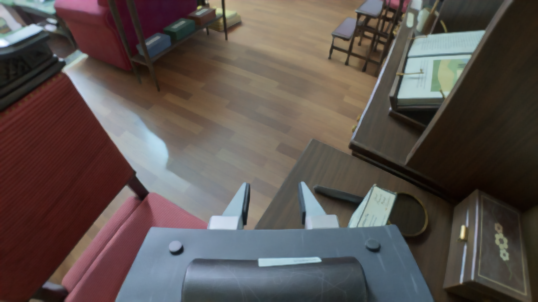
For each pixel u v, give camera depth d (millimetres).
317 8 2628
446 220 384
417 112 504
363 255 94
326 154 452
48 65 356
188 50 2004
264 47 2048
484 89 251
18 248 367
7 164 322
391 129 469
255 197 1261
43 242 411
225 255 95
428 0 966
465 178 363
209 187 1280
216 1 2672
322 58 1990
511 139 270
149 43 1514
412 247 358
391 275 85
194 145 1428
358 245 99
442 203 403
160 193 1245
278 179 1325
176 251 94
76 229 488
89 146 469
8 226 343
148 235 103
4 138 312
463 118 297
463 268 285
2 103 309
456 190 391
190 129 1495
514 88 227
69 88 392
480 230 292
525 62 202
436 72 464
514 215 305
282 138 1482
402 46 673
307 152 453
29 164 353
